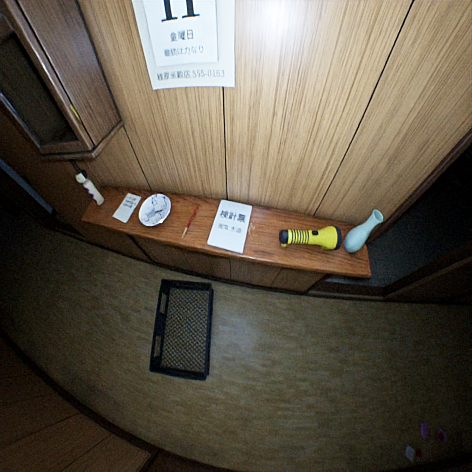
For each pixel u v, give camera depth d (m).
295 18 0.186
